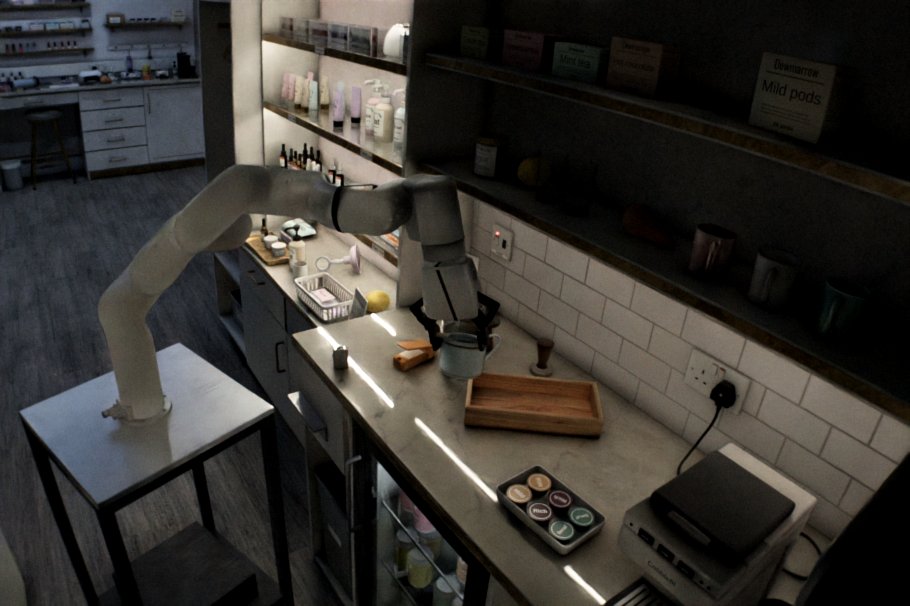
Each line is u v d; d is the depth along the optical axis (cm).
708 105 113.4
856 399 103.0
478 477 122.7
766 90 92.8
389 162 173.6
